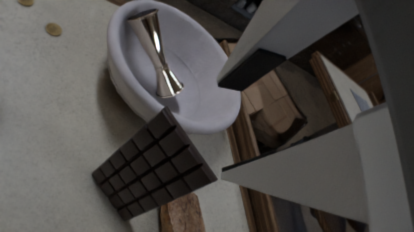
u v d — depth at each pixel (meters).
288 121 1.415
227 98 0.450
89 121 0.346
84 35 0.407
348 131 0.057
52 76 0.338
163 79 0.412
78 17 0.415
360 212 0.052
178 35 0.475
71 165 0.303
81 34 0.404
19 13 0.344
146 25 0.363
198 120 0.406
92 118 0.351
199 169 0.215
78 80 0.363
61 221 0.266
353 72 3.535
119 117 0.381
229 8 2.417
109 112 0.374
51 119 0.312
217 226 0.401
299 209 1.935
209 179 0.213
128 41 0.410
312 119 2.912
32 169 0.271
